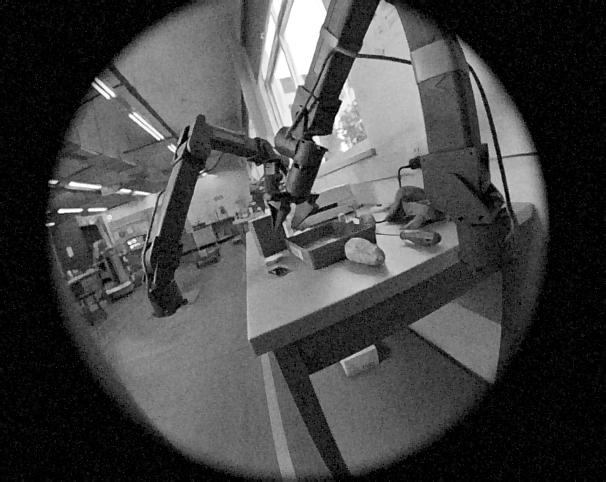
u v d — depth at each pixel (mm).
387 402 672
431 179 243
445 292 396
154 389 1289
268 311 312
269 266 525
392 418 610
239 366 1341
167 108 3922
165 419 1017
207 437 876
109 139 4092
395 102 651
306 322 275
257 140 679
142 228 6301
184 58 2769
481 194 225
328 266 408
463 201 215
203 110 4555
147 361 1651
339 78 326
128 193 7214
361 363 830
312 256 403
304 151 414
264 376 1199
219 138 561
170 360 1595
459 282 403
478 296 584
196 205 8365
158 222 437
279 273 439
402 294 335
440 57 189
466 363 692
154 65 2648
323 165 1555
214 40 2632
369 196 991
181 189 463
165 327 2231
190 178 483
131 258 7438
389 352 884
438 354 782
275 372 1209
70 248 6070
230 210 8688
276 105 2247
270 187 759
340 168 1166
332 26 270
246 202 8773
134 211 7861
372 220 530
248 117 3576
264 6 1257
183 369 1447
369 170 880
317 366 348
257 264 576
